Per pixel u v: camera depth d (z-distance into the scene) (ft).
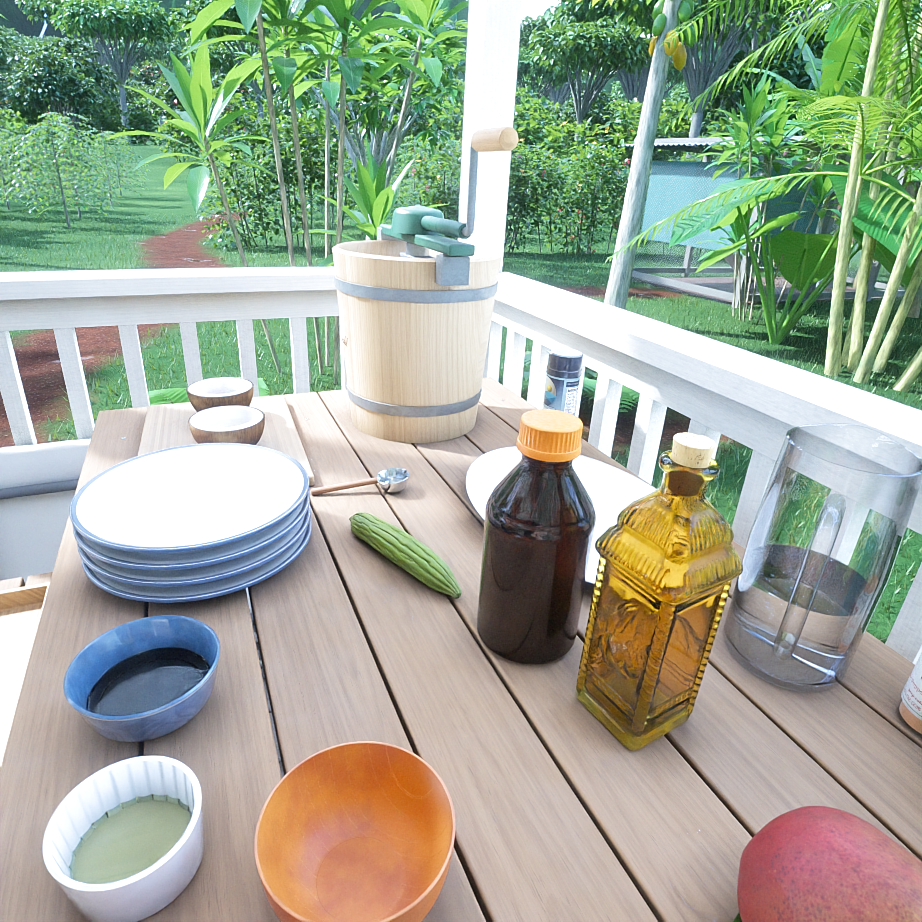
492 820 1.389
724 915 1.215
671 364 2.951
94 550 1.921
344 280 3.085
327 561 2.294
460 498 2.827
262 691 1.702
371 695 1.712
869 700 1.780
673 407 3.165
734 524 2.891
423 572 2.143
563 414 1.720
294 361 4.807
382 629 1.967
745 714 1.714
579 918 1.201
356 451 3.228
